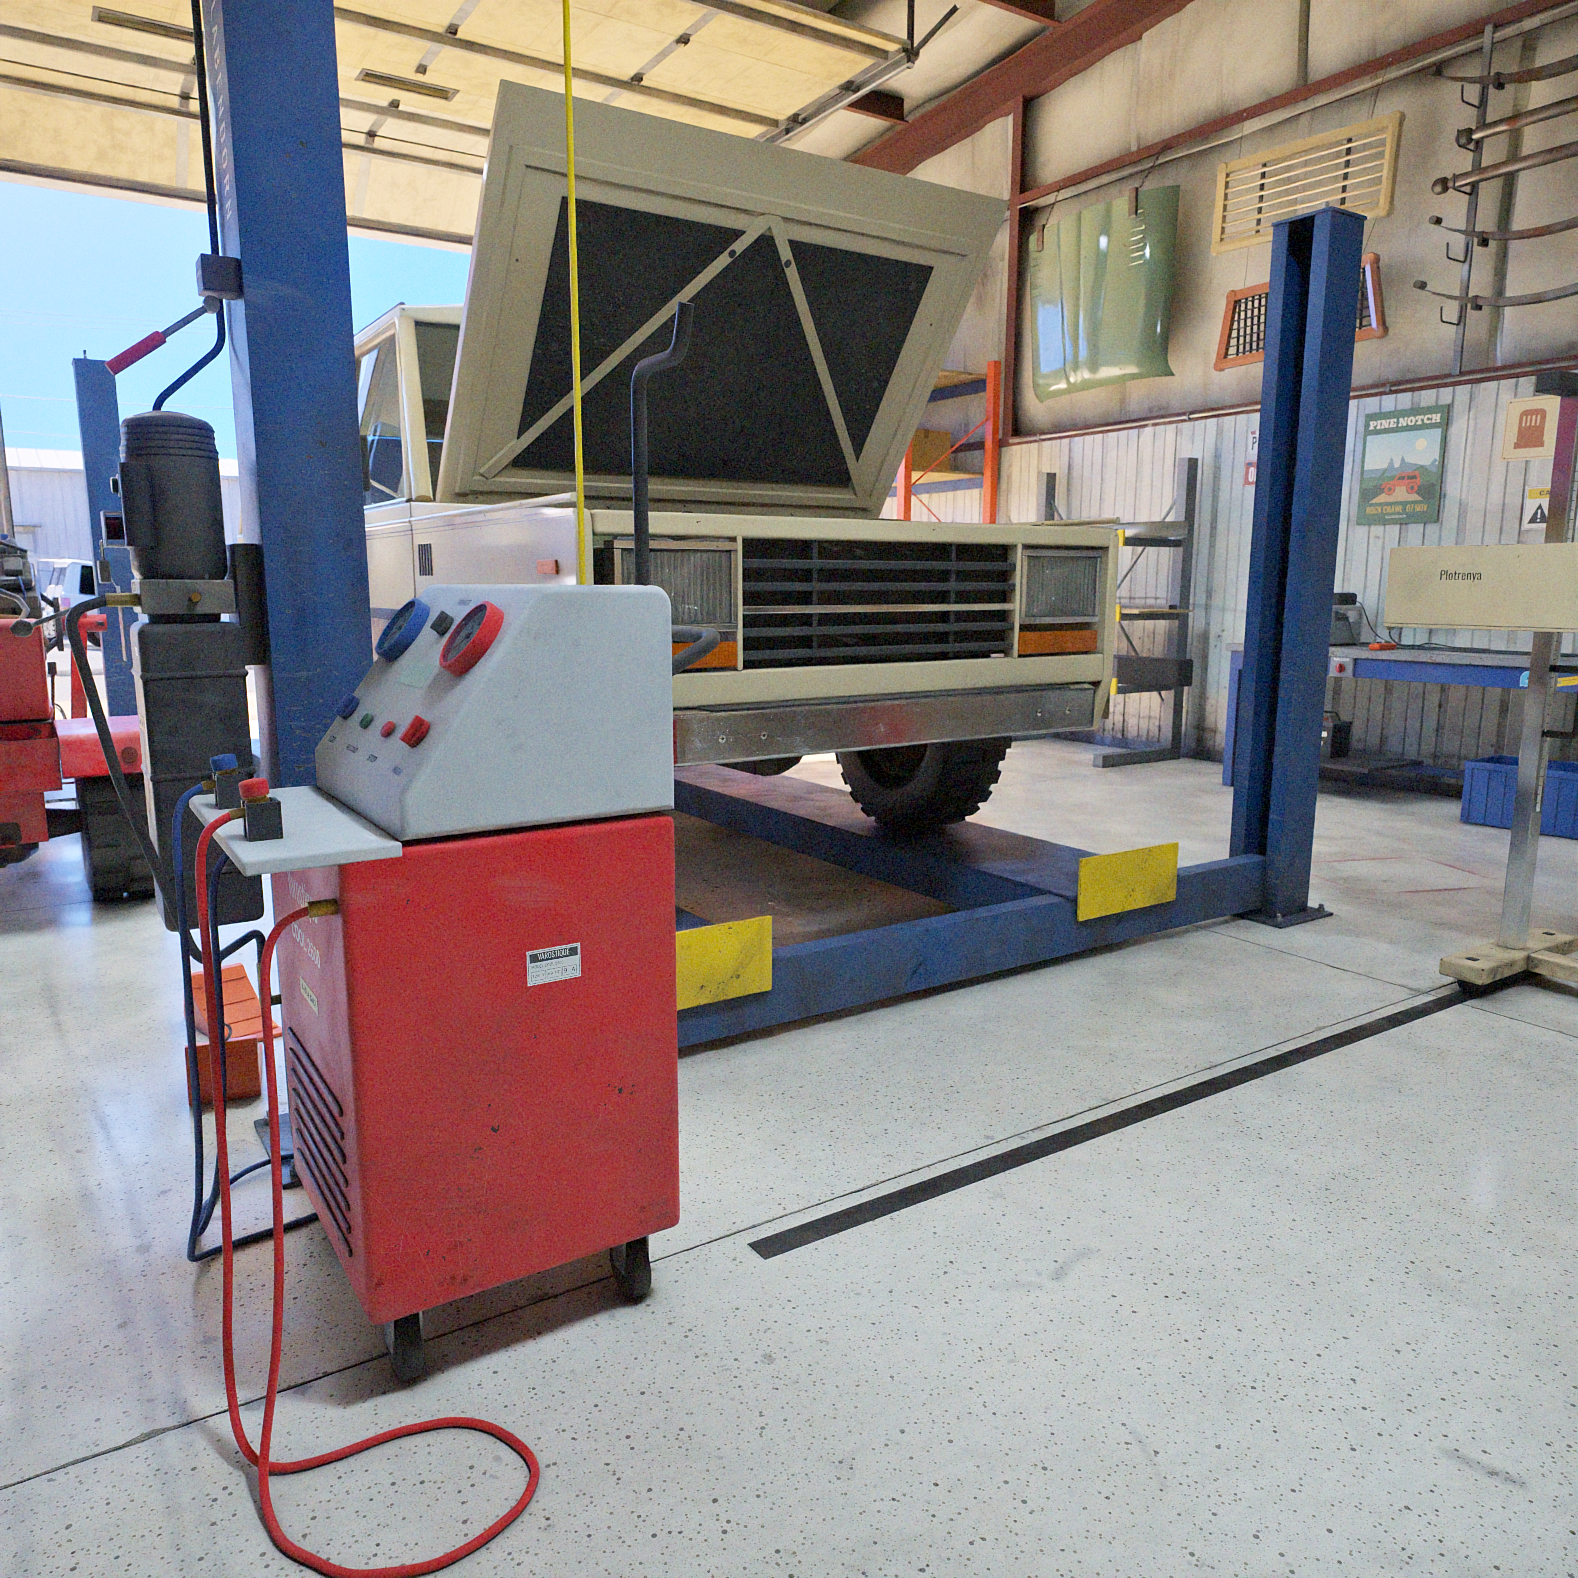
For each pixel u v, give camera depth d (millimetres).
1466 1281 1917
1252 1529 1415
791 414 4039
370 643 2198
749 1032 2975
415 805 1505
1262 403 3807
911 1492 1471
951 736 3260
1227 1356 1731
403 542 3855
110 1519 1428
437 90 8185
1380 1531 1412
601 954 1685
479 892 1570
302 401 2073
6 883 4437
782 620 3076
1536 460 5754
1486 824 5496
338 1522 1424
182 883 1724
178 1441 1557
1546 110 5474
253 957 3566
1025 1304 1855
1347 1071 2742
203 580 2056
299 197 2022
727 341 3724
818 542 3101
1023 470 8631
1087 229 7631
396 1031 1536
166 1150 2355
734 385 3851
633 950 1713
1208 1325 1803
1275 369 3757
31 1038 2931
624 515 2740
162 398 2152
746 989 2837
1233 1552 1381
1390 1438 1565
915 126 9352
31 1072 2728
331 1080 1641
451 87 8045
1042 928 3411
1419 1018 3075
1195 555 7451
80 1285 1903
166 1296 1874
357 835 1546
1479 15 5889
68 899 4215
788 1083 2673
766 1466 1515
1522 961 3283
